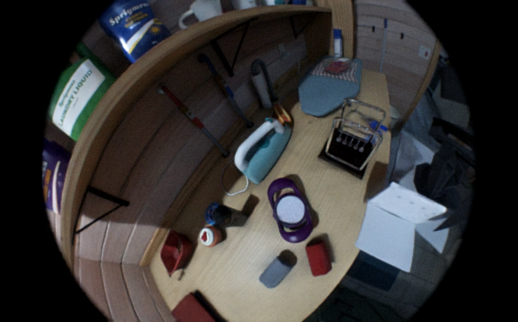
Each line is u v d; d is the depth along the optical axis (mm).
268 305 211
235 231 369
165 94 290
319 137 430
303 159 412
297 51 673
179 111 355
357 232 241
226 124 543
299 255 271
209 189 495
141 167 312
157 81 251
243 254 321
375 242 104
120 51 113
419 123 861
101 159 185
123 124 220
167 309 228
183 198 488
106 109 73
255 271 282
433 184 52
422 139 777
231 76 434
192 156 472
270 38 464
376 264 570
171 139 373
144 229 367
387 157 289
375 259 600
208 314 196
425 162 229
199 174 516
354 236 239
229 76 435
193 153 471
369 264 604
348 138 360
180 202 481
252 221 368
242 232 360
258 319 187
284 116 479
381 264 544
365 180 296
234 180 472
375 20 325
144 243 374
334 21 402
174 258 369
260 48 462
